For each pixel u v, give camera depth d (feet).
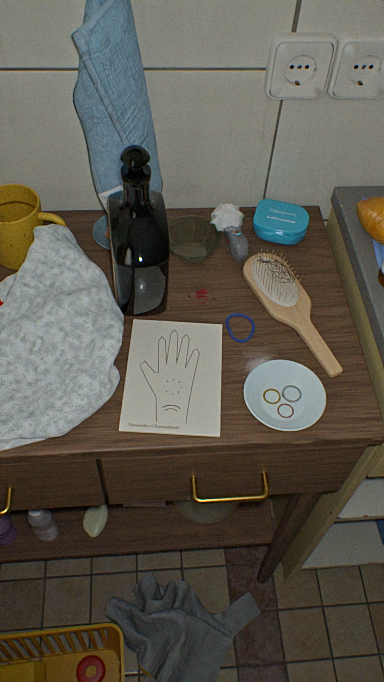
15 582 4.332
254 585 4.394
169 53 2.298
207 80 2.402
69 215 2.850
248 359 2.402
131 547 3.821
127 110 2.242
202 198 2.904
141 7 2.151
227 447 2.192
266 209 2.797
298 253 2.769
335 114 2.580
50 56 2.271
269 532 3.918
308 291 2.632
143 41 2.253
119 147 2.403
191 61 2.332
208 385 2.306
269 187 2.882
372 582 4.445
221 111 2.522
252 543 3.874
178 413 2.228
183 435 2.188
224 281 2.645
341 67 2.356
